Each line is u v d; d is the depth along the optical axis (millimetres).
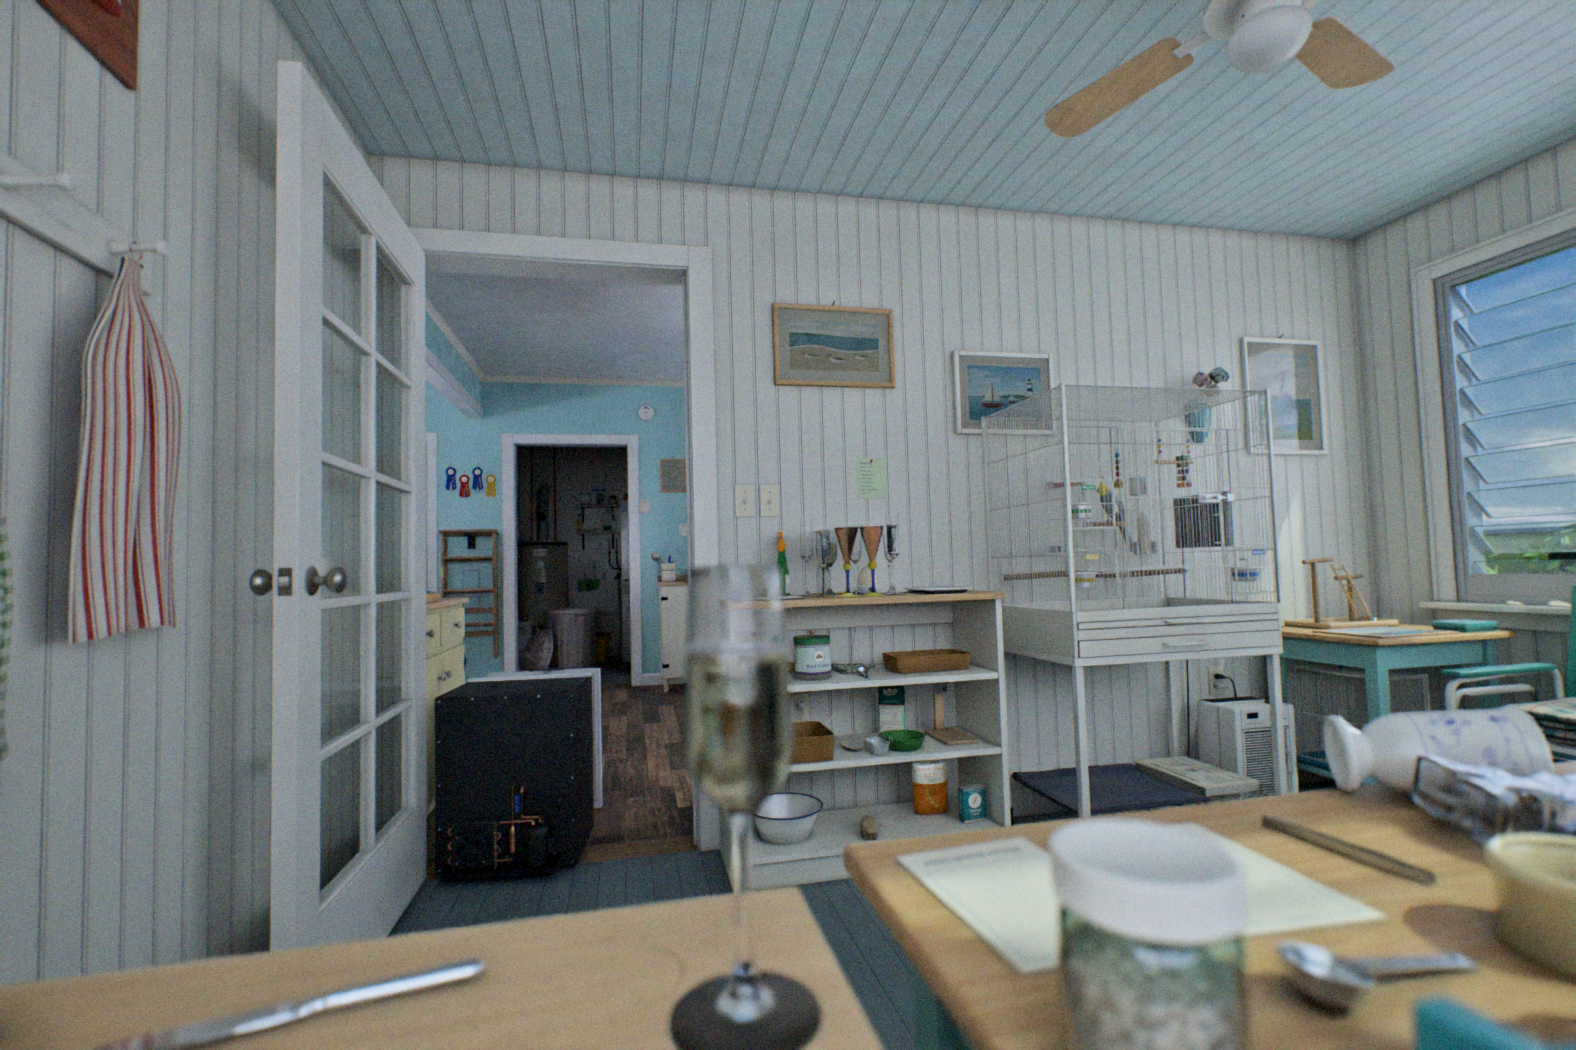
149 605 1142
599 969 399
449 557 5541
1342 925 424
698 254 2526
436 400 5720
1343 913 433
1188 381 2952
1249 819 597
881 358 2661
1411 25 1881
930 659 2344
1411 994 356
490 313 4429
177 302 1323
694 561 2467
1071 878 293
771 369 2576
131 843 1178
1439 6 1818
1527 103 2226
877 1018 1504
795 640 2276
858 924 1899
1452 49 1976
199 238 1395
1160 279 2951
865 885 513
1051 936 416
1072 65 1998
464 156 2353
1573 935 365
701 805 2424
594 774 2869
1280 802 635
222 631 1451
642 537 6006
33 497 996
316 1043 342
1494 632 2510
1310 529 3043
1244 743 2569
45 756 1009
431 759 2699
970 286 2764
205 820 1382
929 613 2595
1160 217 2910
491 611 5695
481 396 5794
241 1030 347
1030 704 2721
